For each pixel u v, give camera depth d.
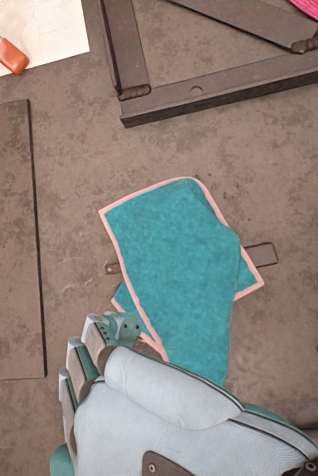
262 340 0.379
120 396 0.173
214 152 0.427
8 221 0.460
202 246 0.390
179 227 0.397
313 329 0.370
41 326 0.426
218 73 0.439
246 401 0.372
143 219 0.409
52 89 0.492
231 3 0.447
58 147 0.474
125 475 0.160
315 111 0.410
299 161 0.404
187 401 0.156
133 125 0.449
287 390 0.366
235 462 0.137
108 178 0.451
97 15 0.498
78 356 0.216
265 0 0.448
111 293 0.423
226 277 0.380
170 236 0.397
